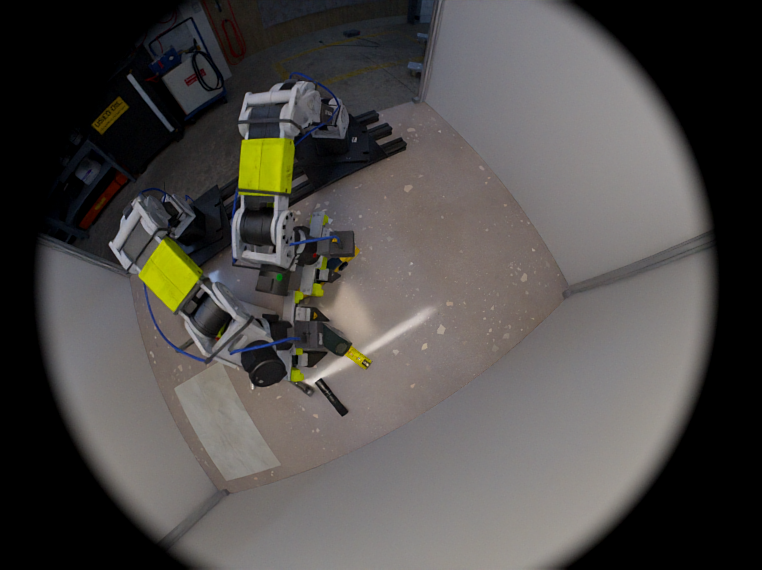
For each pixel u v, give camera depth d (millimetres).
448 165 653
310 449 502
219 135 1692
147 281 248
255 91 1814
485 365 547
